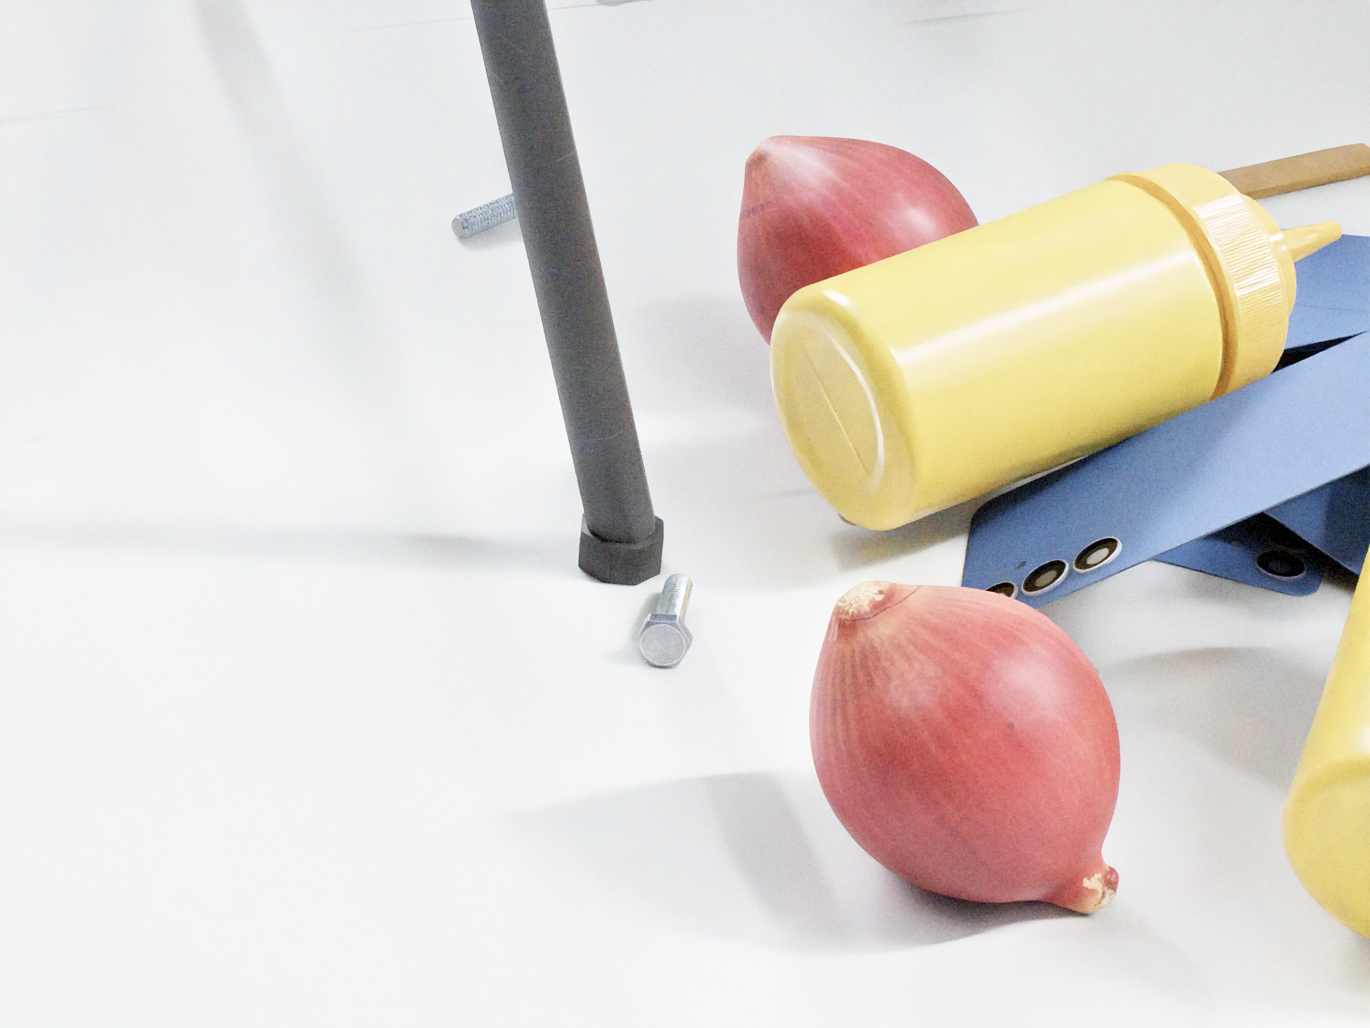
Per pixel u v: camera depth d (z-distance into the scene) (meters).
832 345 1.086
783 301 1.154
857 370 1.076
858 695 0.954
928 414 1.067
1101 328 1.087
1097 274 1.091
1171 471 1.082
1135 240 1.099
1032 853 0.950
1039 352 1.080
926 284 1.084
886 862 0.965
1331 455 1.038
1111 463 1.107
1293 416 1.067
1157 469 1.088
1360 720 0.946
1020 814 0.943
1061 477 1.117
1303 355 1.215
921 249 1.104
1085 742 0.949
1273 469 1.050
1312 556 1.119
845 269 1.142
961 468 1.078
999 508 1.124
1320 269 1.226
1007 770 0.940
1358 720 0.947
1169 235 1.101
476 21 1.015
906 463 1.070
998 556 1.101
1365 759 0.935
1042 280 1.087
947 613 0.956
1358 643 0.973
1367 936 0.968
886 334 1.070
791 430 1.119
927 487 1.076
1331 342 1.178
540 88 1.020
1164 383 1.099
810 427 1.112
